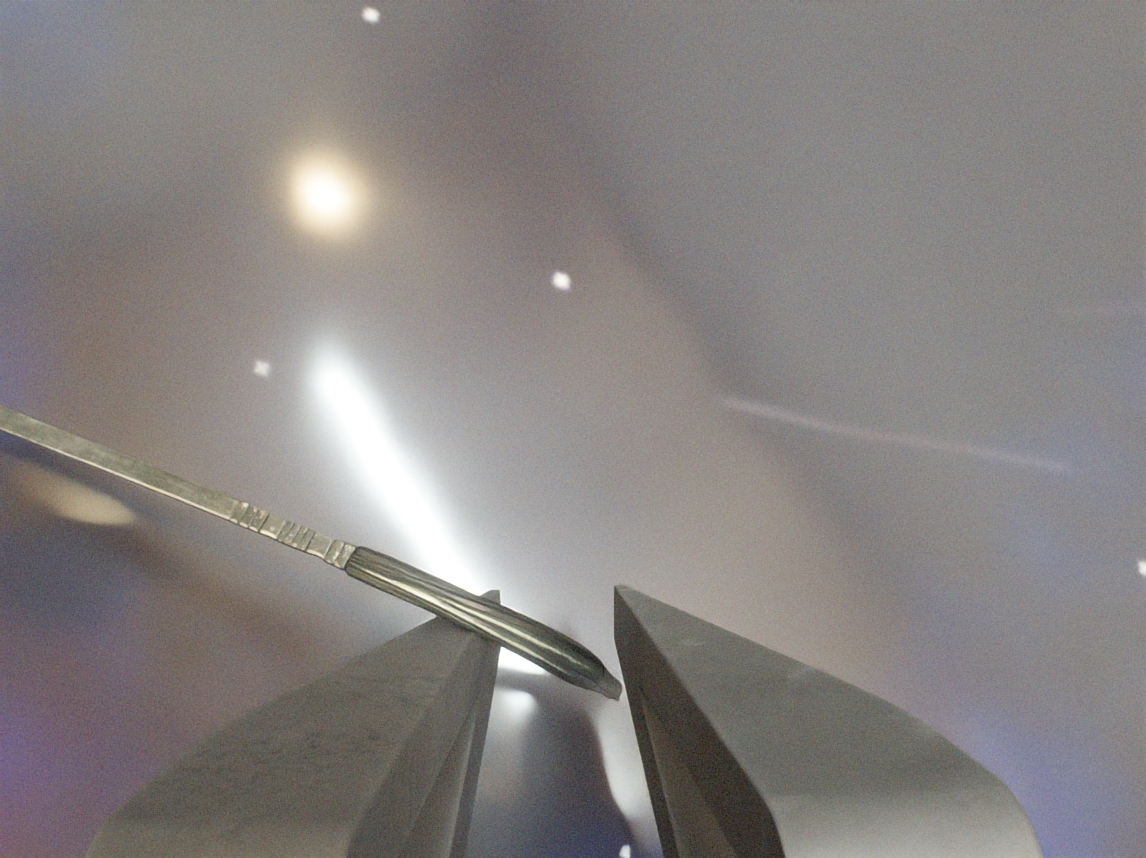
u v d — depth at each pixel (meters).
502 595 0.176
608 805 0.168
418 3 0.213
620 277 0.200
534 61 0.213
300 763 0.079
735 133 0.216
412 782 0.087
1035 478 0.202
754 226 0.210
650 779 0.121
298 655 0.167
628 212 0.205
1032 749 0.184
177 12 0.202
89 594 0.164
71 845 0.152
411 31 0.210
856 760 0.077
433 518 0.178
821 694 0.092
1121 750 0.187
